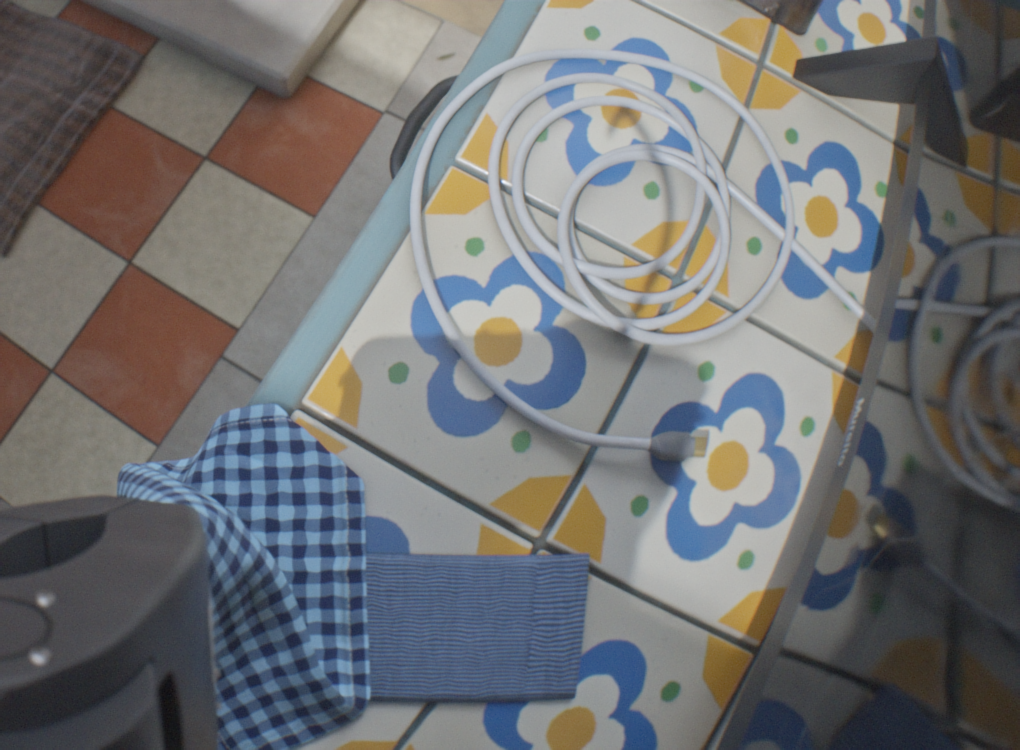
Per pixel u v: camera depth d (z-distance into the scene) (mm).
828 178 387
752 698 243
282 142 1383
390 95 1388
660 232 394
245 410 397
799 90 411
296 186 1346
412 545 354
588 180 404
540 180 418
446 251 411
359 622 338
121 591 171
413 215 415
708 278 379
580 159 418
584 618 321
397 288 407
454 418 375
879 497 231
